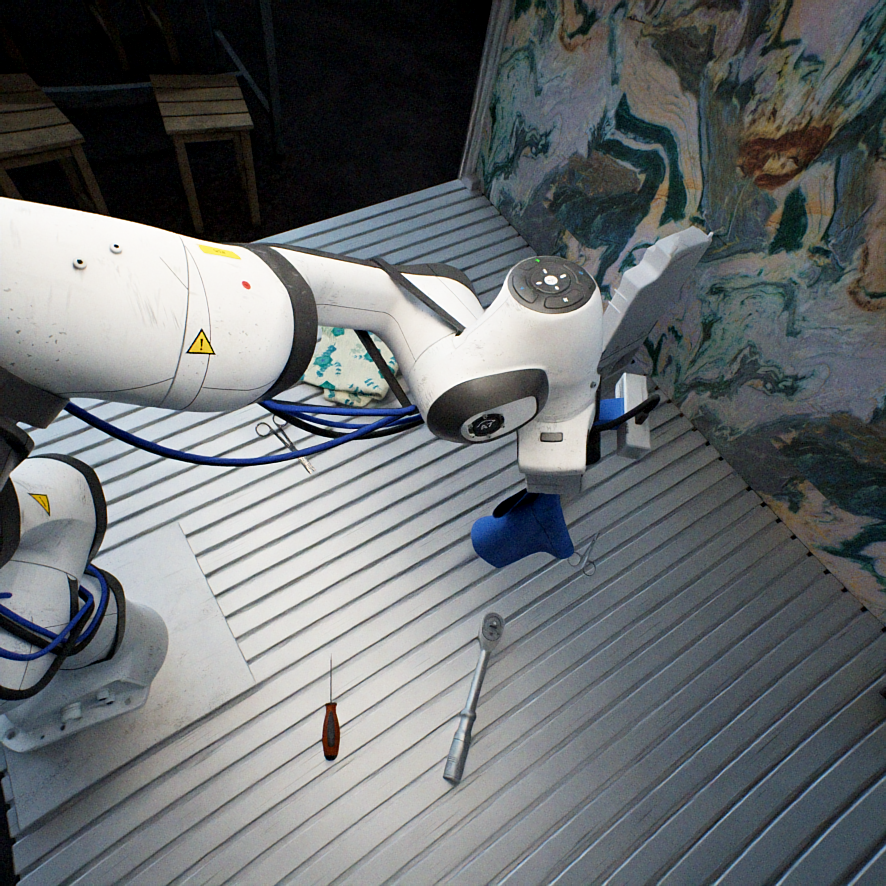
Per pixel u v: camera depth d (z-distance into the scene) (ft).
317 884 2.715
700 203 3.518
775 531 3.922
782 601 3.690
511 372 1.653
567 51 3.866
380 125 10.201
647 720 3.243
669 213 3.714
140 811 2.758
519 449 1.942
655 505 3.893
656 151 3.618
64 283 1.045
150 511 3.418
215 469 3.594
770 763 3.236
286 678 3.096
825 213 3.019
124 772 2.817
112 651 2.505
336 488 3.678
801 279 3.225
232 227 8.612
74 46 9.888
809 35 2.863
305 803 2.849
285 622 3.227
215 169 9.133
